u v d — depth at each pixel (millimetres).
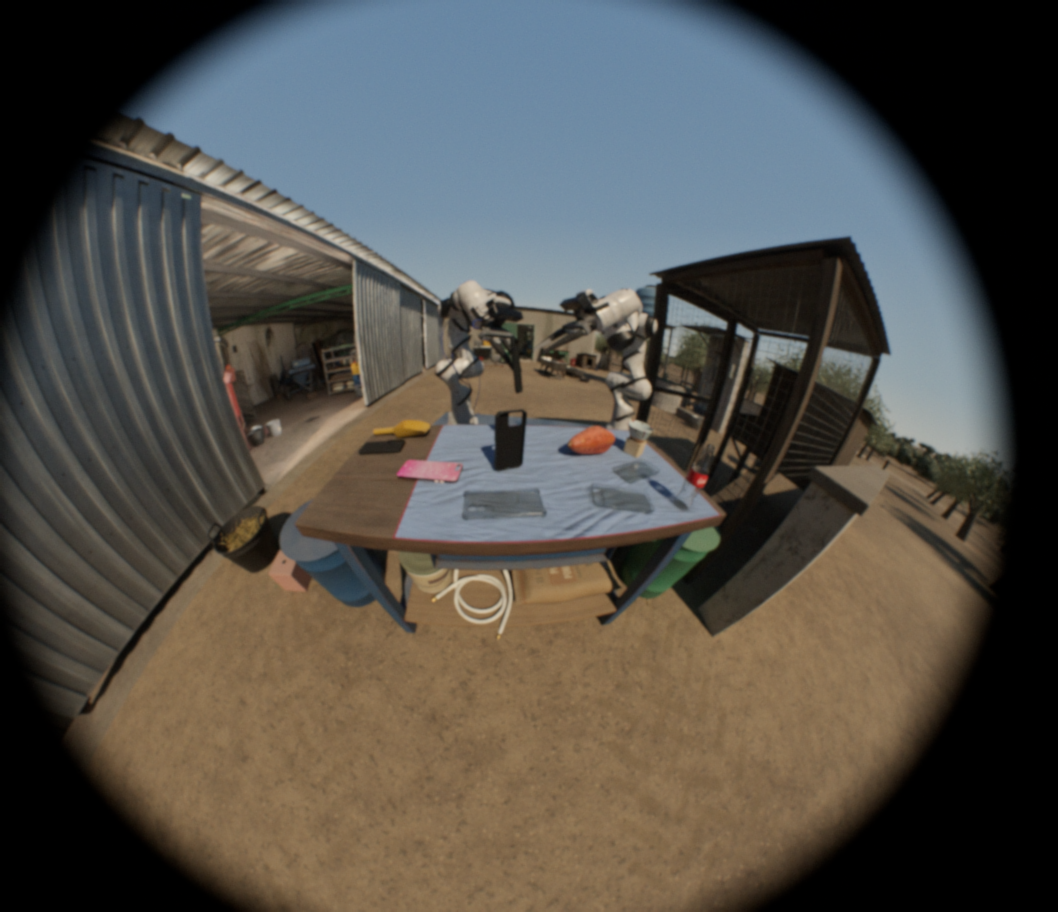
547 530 403
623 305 455
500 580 922
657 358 1319
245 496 1257
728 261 493
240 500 1208
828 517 247
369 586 560
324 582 695
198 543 720
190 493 715
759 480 574
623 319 496
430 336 7939
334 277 3377
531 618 759
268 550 929
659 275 1022
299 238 1261
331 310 7057
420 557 802
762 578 472
